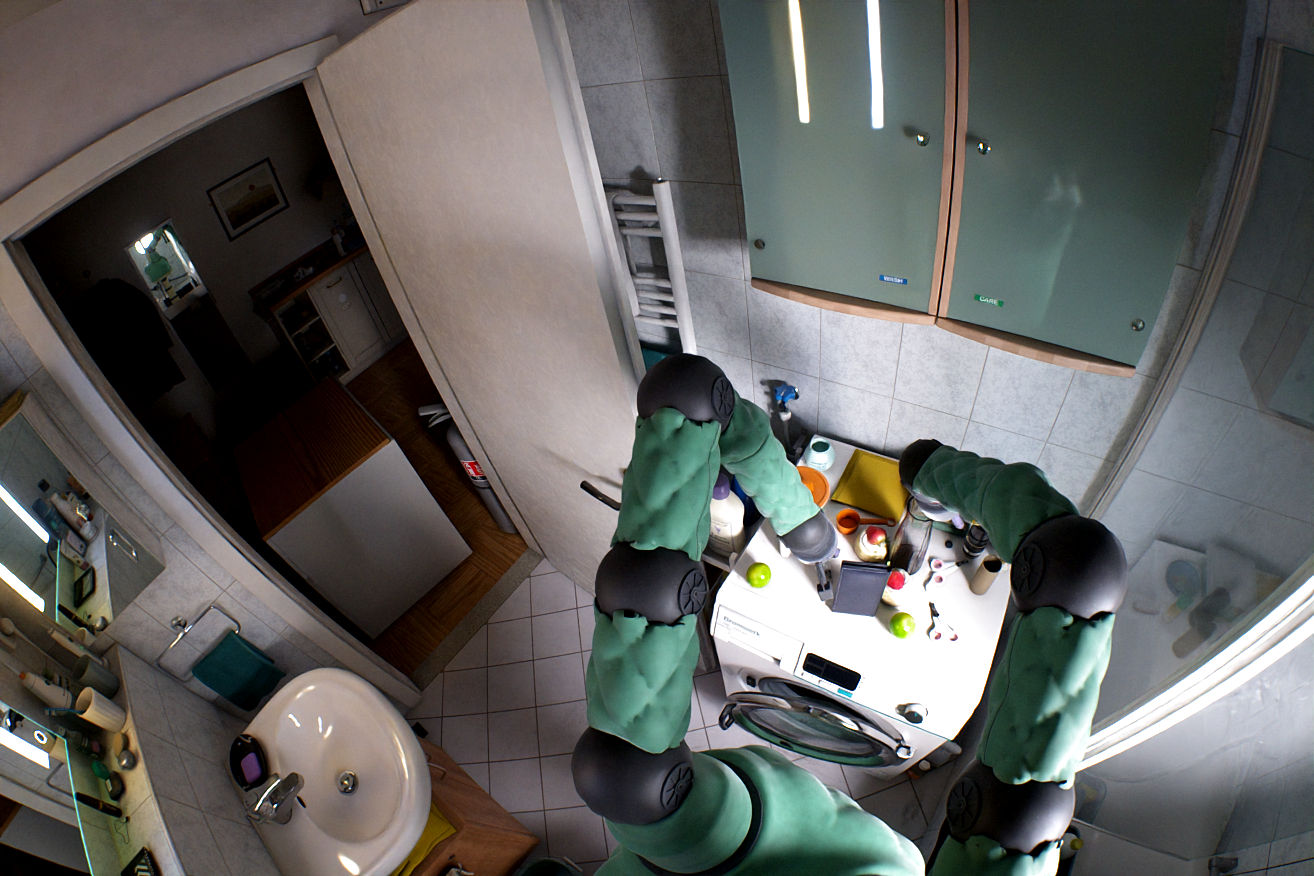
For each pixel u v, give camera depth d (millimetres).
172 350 2881
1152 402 756
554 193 682
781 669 1047
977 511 444
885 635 914
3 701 394
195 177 2722
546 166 659
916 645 880
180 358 2945
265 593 1148
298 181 3408
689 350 1445
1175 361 685
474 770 1488
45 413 629
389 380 3592
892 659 871
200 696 992
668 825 378
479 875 995
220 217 2954
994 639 838
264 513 1576
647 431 501
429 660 1864
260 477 1742
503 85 612
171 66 702
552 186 676
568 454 1209
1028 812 228
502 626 1965
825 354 1268
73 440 698
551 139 621
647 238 1383
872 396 1254
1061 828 218
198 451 2552
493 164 730
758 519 1344
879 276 852
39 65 462
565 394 1026
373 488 1803
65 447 651
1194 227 574
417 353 3814
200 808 600
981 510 436
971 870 230
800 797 483
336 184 3685
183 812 544
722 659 1226
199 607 992
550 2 515
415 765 847
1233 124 444
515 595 2078
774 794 481
